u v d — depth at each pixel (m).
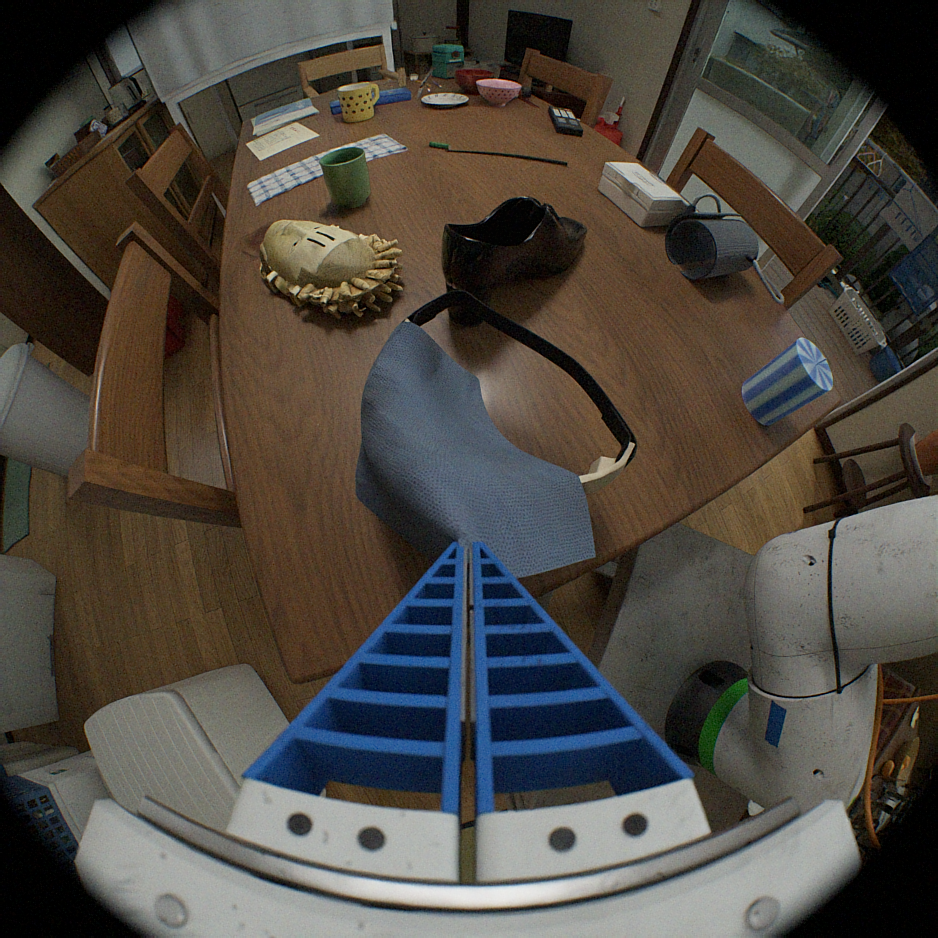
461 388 0.280
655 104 0.984
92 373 1.143
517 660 0.075
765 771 0.162
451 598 0.109
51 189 0.360
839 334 1.338
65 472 0.923
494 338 0.341
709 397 0.330
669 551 0.399
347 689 0.065
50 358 1.202
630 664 0.360
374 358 0.332
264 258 0.337
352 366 0.329
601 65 1.032
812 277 0.339
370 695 0.064
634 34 0.710
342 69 0.737
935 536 0.079
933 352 0.429
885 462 0.763
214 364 0.412
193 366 1.135
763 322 0.374
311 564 0.276
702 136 0.377
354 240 0.320
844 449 0.972
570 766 0.054
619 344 0.344
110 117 0.425
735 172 0.371
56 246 0.529
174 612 0.875
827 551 0.165
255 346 0.338
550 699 0.063
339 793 0.741
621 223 0.414
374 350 0.335
